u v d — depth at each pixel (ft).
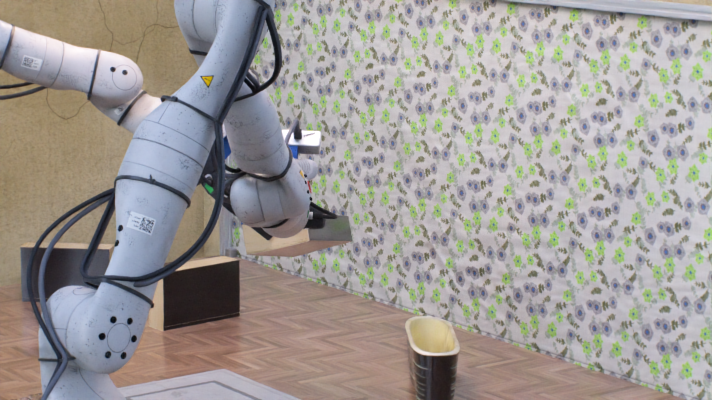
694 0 9.711
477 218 11.045
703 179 9.569
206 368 10.384
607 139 10.103
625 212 10.046
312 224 8.931
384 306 11.795
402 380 10.158
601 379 10.184
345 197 12.092
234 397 9.827
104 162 13.299
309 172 8.783
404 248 11.642
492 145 10.872
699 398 9.742
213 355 10.650
